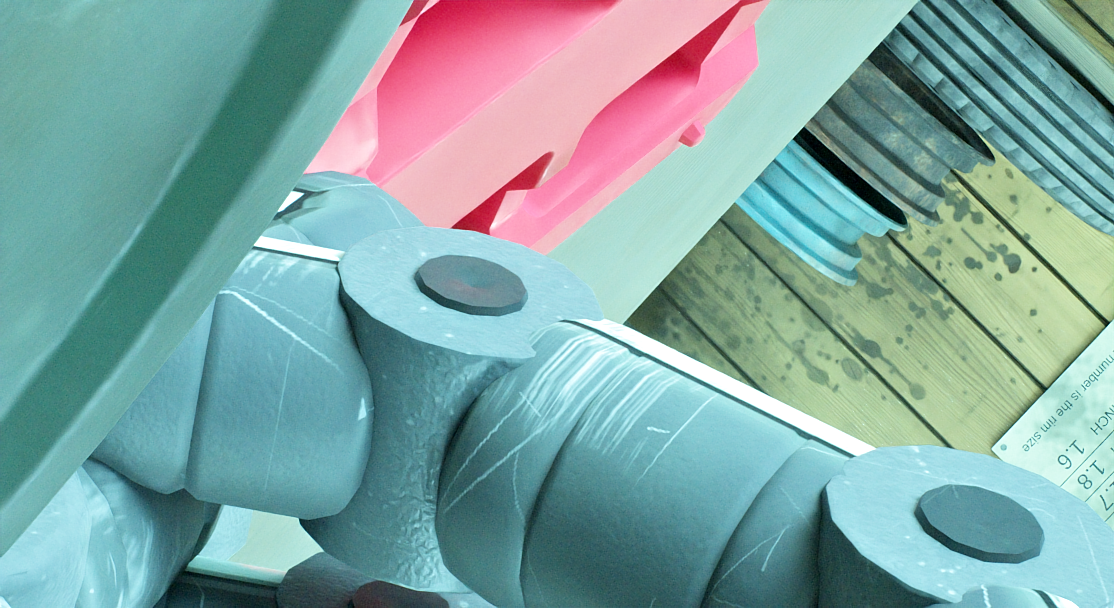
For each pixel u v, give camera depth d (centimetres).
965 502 15.7
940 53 353.5
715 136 48.9
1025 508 15.8
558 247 46.0
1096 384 418.5
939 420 425.8
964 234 424.2
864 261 428.4
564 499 16.0
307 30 9.0
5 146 8.1
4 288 9.0
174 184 9.4
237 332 16.5
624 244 49.9
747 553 15.6
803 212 377.0
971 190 425.4
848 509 15.5
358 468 16.7
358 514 16.9
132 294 9.7
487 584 16.6
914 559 15.1
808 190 374.7
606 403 16.2
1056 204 420.3
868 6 50.6
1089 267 419.2
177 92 8.9
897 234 426.8
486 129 26.4
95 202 9.1
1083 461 419.3
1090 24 418.3
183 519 17.5
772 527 15.6
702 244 435.2
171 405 16.4
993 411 423.6
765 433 16.0
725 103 33.6
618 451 16.0
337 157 23.9
